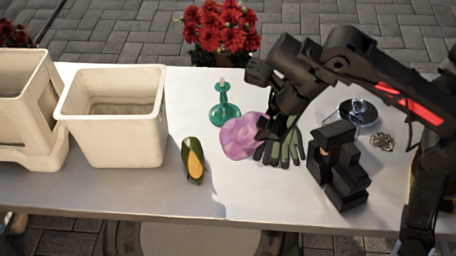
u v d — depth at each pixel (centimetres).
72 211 118.6
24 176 126.4
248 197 117.8
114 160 123.1
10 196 121.8
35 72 116.8
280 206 115.4
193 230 170.9
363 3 272.6
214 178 122.6
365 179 105.0
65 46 256.7
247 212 114.7
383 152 126.0
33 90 115.8
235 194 118.6
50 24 272.2
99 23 271.1
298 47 73.5
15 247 169.5
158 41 255.7
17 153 123.3
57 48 255.5
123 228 173.0
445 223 109.7
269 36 253.9
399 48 241.2
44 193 122.0
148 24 268.1
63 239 171.0
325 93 143.7
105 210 117.3
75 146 133.3
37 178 125.7
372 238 165.0
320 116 136.8
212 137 133.0
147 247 167.0
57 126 127.7
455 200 113.3
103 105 131.1
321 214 113.3
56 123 133.0
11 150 123.0
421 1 270.4
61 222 176.2
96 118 108.4
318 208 114.5
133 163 123.9
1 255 150.0
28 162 124.4
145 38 258.2
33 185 124.0
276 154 125.8
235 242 166.6
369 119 132.4
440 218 110.8
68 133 137.1
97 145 118.1
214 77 151.9
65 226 174.9
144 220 118.1
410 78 70.6
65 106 113.7
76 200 119.9
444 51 237.0
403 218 94.5
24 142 120.6
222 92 128.9
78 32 265.6
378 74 69.2
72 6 286.8
